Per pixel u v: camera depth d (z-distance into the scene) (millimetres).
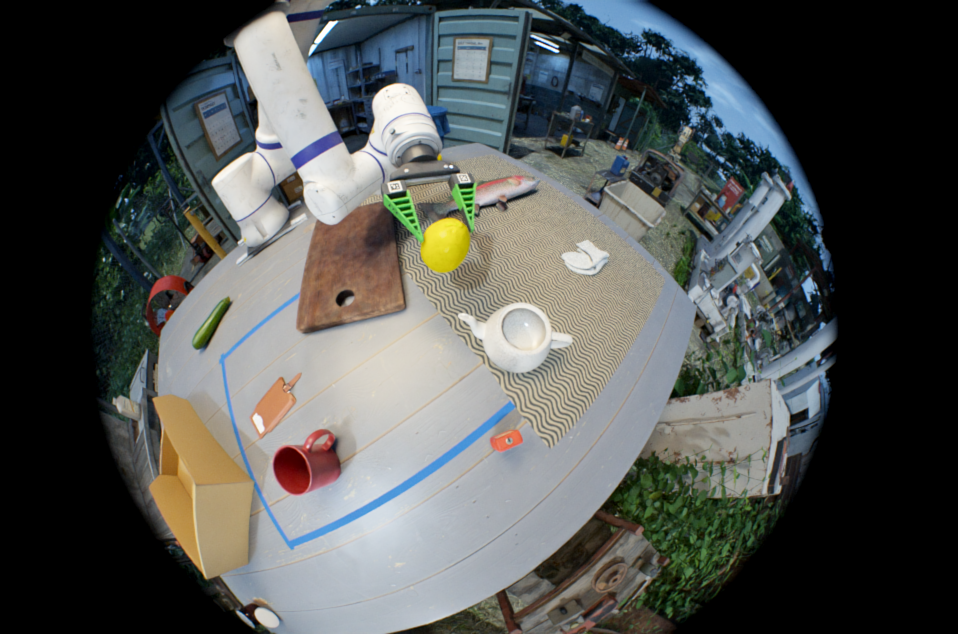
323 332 415
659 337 455
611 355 425
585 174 2784
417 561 232
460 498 297
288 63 84
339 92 2457
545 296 482
